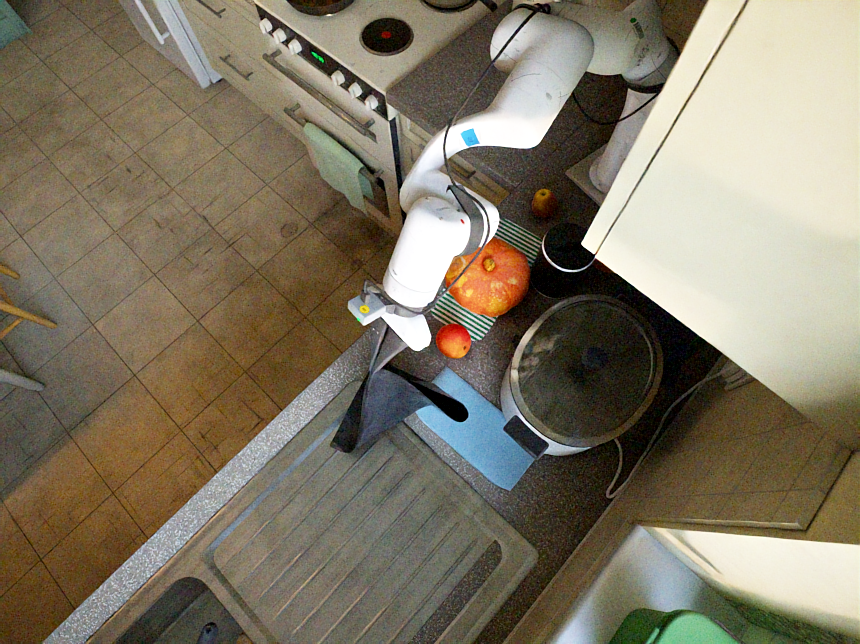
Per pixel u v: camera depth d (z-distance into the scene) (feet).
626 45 2.146
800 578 1.515
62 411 6.255
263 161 7.697
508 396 2.829
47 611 5.407
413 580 2.890
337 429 3.219
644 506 2.514
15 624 5.355
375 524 3.005
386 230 7.214
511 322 3.473
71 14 9.046
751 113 0.937
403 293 2.064
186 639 3.242
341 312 6.741
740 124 0.969
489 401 3.268
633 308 2.975
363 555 2.936
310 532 2.990
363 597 2.855
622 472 3.094
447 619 2.802
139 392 6.344
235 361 6.492
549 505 3.026
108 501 5.848
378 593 2.865
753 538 1.559
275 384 6.375
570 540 2.952
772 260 1.147
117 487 5.908
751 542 1.593
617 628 2.271
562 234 3.171
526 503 3.032
